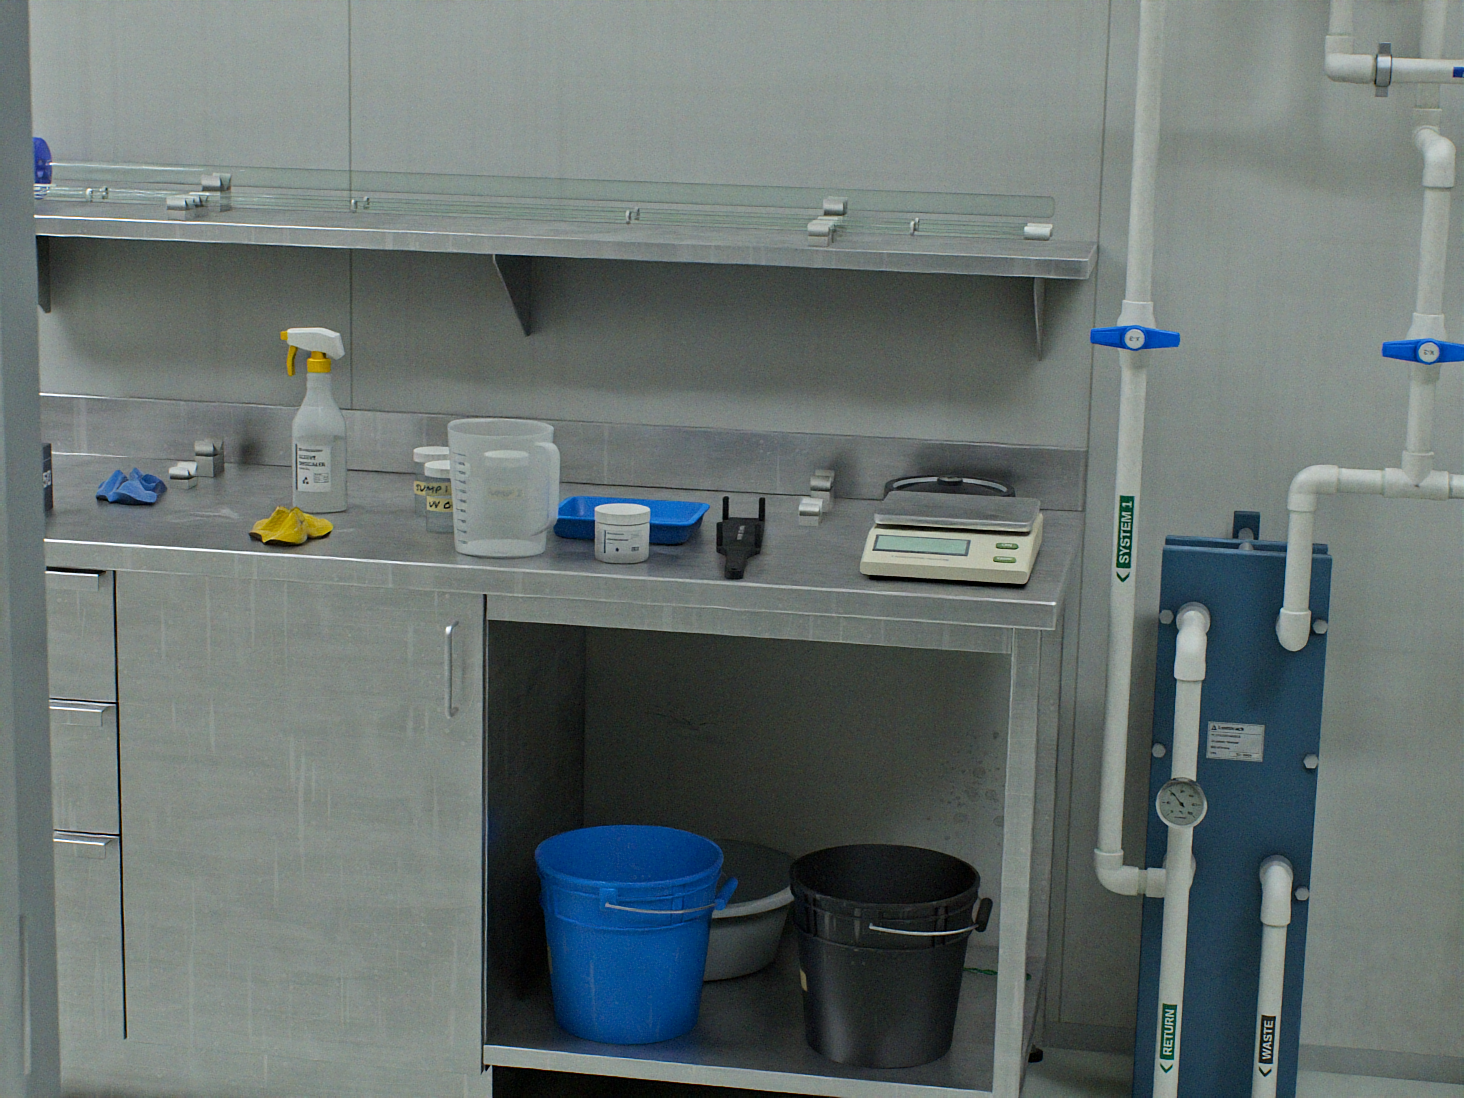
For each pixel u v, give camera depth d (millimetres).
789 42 4276
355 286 4480
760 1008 4178
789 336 4368
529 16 4341
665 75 4321
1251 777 4008
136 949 4081
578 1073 4374
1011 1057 3870
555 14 4333
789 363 4376
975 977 4327
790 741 4501
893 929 3892
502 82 4369
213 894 4041
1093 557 4351
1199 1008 4092
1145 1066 4125
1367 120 4143
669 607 3836
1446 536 4245
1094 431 4311
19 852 1696
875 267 4057
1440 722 4304
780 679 4483
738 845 4525
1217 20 4154
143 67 4471
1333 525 4273
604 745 4561
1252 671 3977
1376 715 4320
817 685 4474
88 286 4563
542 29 4341
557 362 4445
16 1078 1686
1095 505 4334
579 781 4537
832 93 4279
